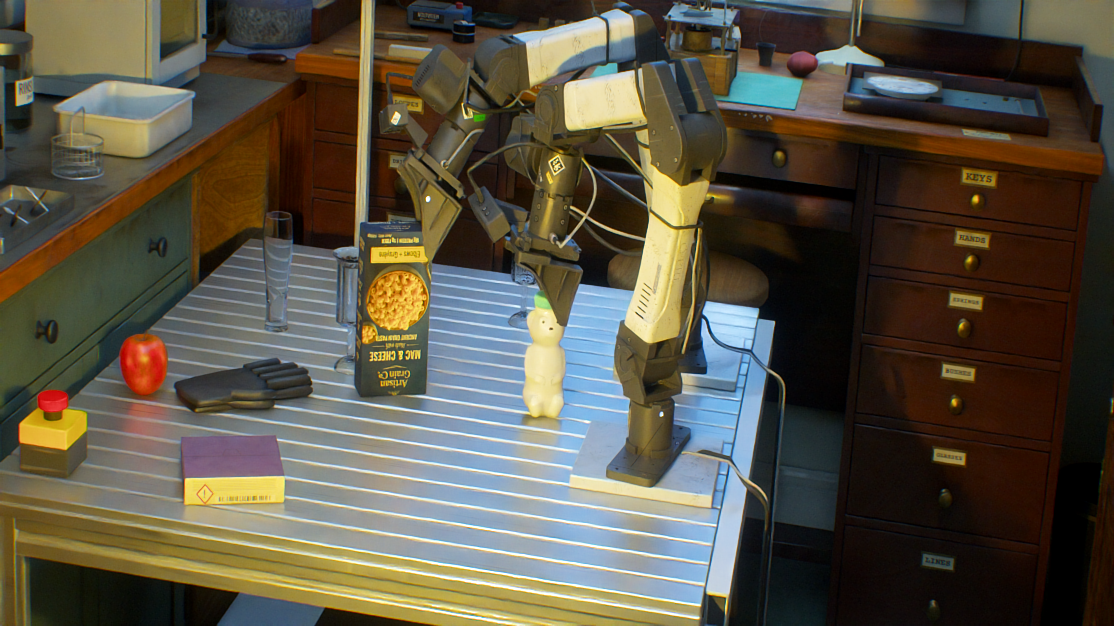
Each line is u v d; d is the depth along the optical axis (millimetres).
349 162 3802
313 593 2358
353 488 2496
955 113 3591
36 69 3455
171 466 2509
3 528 2416
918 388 3680
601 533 2426
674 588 2300
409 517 2429
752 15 4116
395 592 2338
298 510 2417
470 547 2362
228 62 3865
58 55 3441
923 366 3668
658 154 2479
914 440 3704
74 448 2463
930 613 3744
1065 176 3526
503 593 2302
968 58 4048
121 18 3402
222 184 3747
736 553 2449
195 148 3240
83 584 3006
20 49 3187
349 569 2331
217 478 2405
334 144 3800
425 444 2647
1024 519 3696
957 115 3591
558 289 2718
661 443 2591
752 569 4278
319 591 2357
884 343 3673
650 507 2512
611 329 3155
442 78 2734
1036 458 3665
